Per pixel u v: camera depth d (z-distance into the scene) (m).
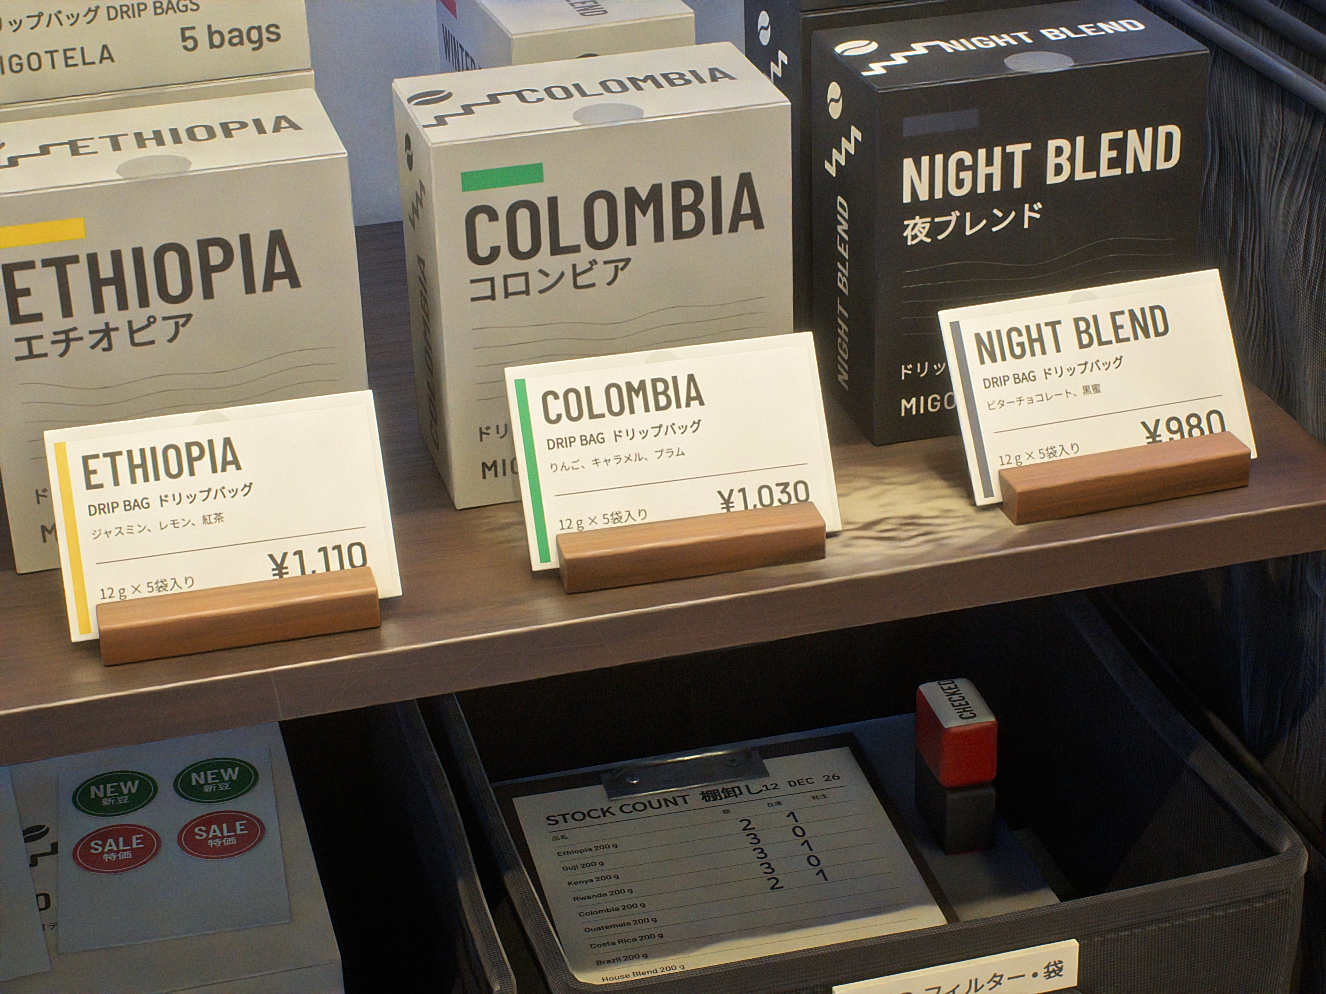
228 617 0.777
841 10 0.909
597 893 1.084
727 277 0.846
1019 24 0.887
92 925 1.005
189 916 1.008
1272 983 0.934
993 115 0.847
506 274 0.826
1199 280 0.866
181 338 0.808
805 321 0.956
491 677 0.791
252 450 0.796
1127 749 1.051
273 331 0.814
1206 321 0.865
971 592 0.823
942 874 1.098
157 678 0.768
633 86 0.842
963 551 0.821
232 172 0.790
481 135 0.806
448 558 0.828
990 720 1.088
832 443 0.891
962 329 0.845
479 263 0.822
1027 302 0.852
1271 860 0.913
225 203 0.793
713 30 1.222
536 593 0.806
